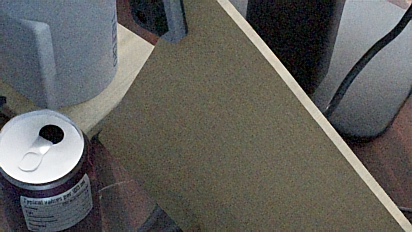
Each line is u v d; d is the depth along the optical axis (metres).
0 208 0.575
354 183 0.300
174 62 0.347
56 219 0.482
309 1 0.560
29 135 0.482
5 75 0.622
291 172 0.331
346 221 0.322
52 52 0.566
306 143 0.309
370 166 0.611
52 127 0.513
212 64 0.325
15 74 0.607
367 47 0.671
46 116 0.492
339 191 0.312
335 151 0.297
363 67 0.605
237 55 0.308
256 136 0.334
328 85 0.643
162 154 0.425
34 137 0.481
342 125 0.618
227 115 0.342
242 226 0.408
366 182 0.294
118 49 0.655
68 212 0.482
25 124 0.487
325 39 0.582
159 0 0.310
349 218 0.318
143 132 0.424
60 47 0.564
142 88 0.389
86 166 0.477
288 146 0.320
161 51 0.350
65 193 0.467
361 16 0.695
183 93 0.359
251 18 0.608
